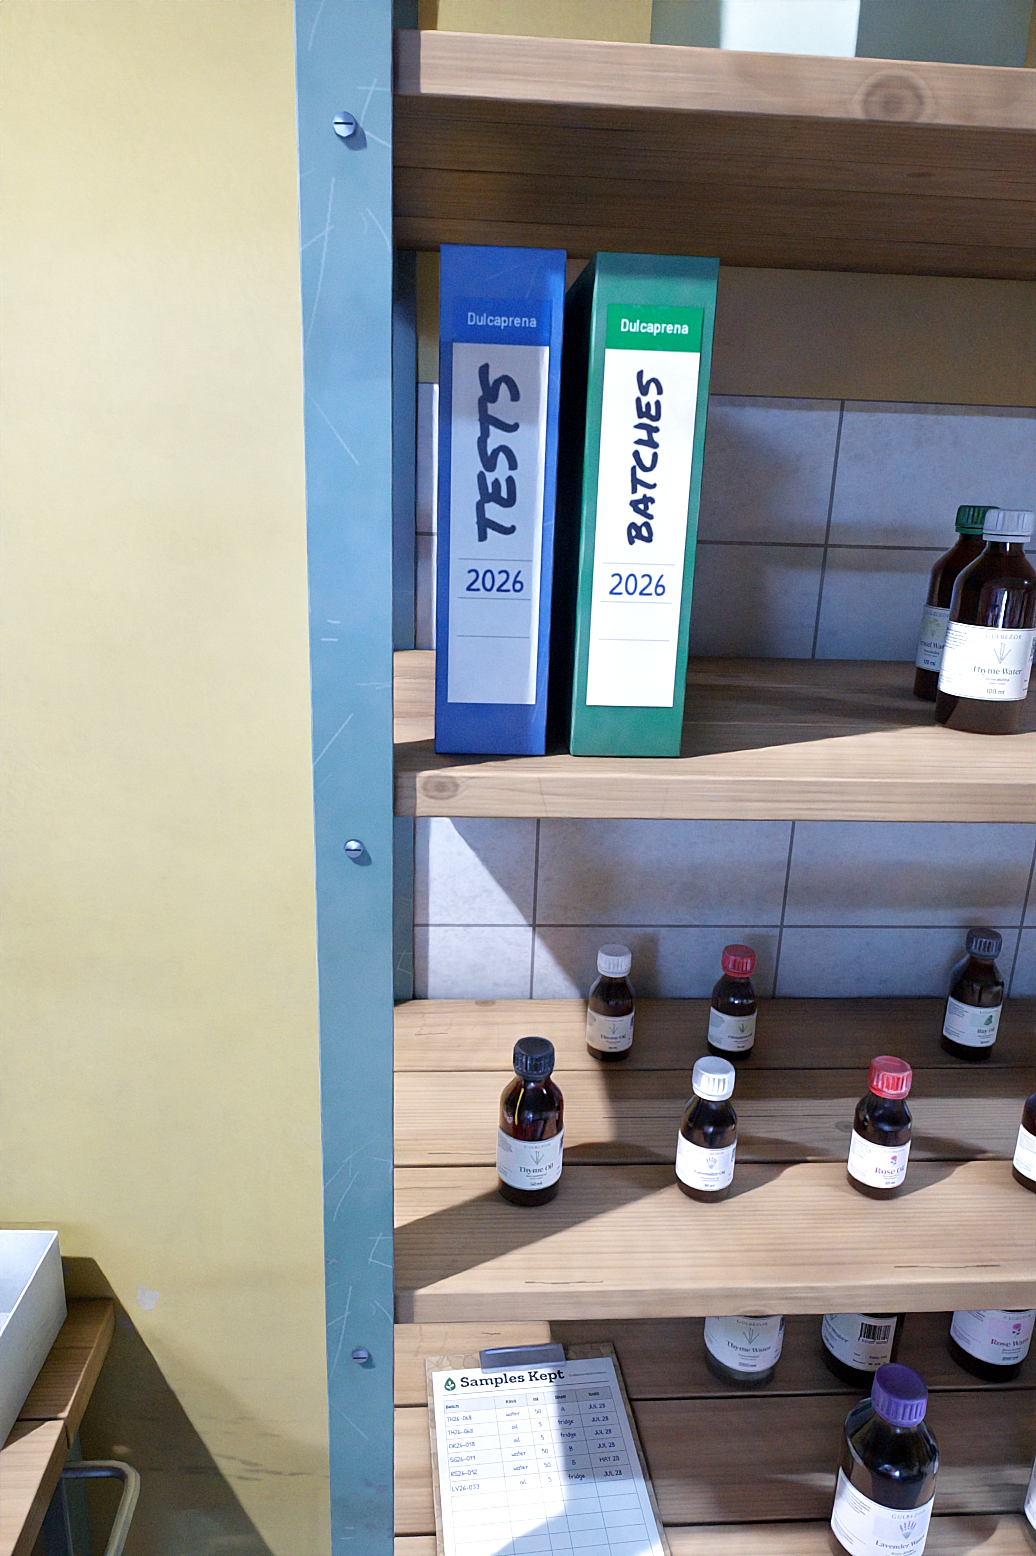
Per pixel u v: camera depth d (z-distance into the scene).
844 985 0.869
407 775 0.463
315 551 0.427
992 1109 0.719
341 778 0.456
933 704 0.636
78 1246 0.896
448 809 0.469
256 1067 0.856
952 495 0.757
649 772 0.475
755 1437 0.812
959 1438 0.817
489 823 0.808
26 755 0.769
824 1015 0.835
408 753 0.491
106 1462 0.821
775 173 0.471
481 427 0.448
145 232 0.675
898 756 0.516
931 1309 0.570
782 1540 0.734
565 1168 0.644
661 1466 0.786
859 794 0.479
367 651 0.440
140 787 0.782
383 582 0.433
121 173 0.664
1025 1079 0.756
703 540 0.755
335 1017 0.490
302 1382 0.954
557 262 0.431
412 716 0.563
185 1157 0.877
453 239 0.639
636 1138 0.675
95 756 0.773
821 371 0.726
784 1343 0.899
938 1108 0.718
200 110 0.657
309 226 0.392
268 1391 0.954
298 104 0.381
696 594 0.766
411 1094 0.713
